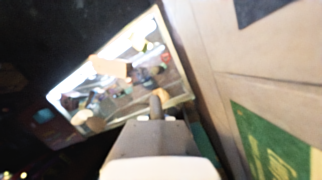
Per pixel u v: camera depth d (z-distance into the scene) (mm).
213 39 117
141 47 355
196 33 161
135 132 134
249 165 188
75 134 755
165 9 341
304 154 66
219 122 286
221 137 366
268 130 91
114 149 104
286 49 51
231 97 138
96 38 1353
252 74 81
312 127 55
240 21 69
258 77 76
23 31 1512
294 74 52
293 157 76
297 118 61
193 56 246
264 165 129
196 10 127
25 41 1579
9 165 3016
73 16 1289
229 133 231
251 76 83
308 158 64
